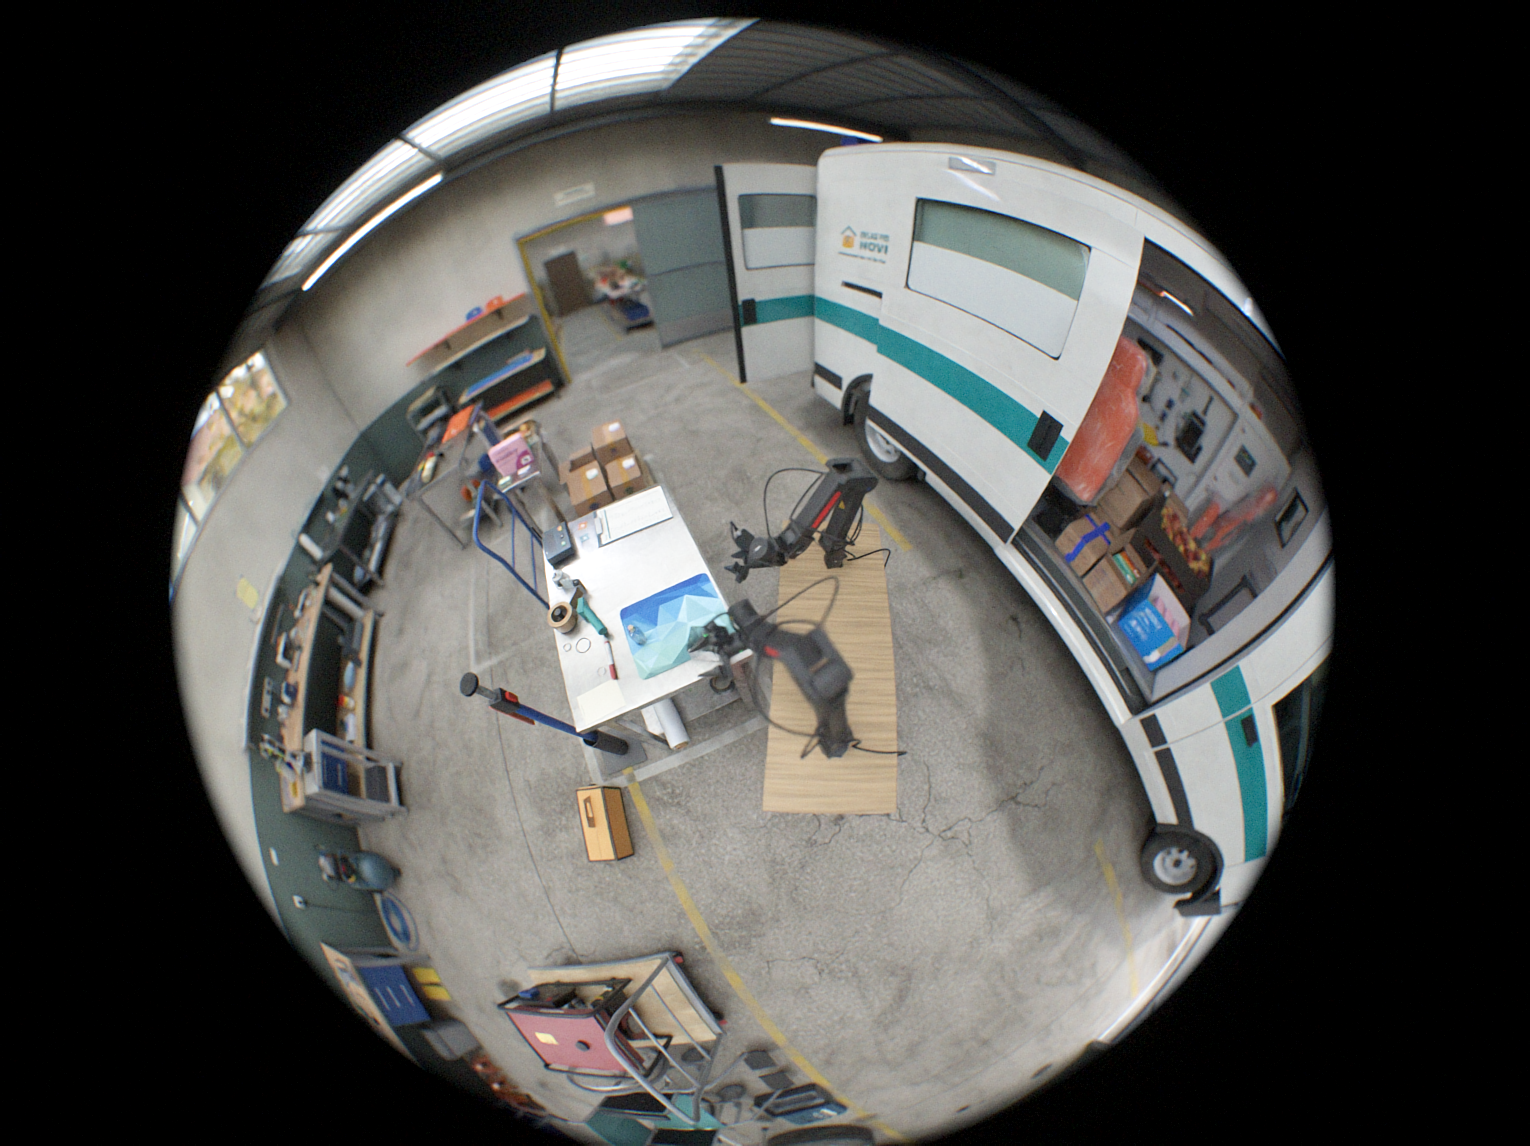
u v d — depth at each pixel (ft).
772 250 5.580
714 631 2.734
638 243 9.786
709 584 3.927
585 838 4.282
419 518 10.196
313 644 4.265
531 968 2.838
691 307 13.520
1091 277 1.578
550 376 12.090
